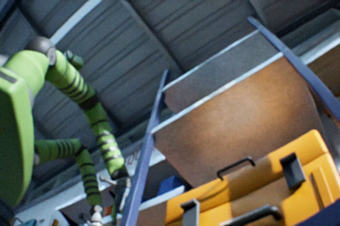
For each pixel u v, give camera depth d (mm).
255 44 1115
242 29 2763
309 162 508
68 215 1815
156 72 3108
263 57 1140
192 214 602
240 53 1144
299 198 453
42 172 4219
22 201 4751
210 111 895
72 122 3587
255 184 569
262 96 849
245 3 2598
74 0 2724
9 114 544
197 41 2877
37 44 688
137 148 2459
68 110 3492
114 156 1006
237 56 1153
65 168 3664
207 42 2873
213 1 2630
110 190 1593
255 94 848
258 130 916
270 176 557
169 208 692
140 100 3314
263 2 2562
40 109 3534
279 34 2493
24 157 625
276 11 2591
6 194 728
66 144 1200
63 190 2915
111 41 2963
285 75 802
